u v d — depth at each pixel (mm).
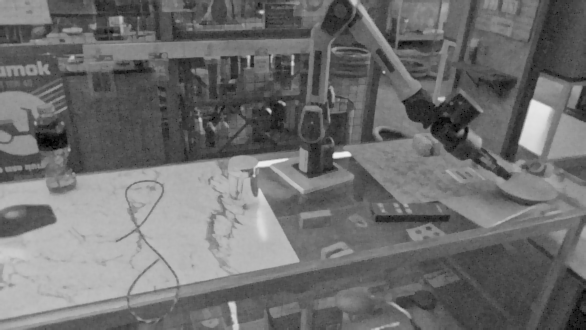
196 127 2570
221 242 871
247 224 930
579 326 1964
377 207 976
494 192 1101
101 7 1928
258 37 2180
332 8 918
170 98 2138
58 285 744
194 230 903
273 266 813
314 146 1081
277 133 2683
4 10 1750
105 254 823
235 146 2489
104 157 2180
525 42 2646
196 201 1002
